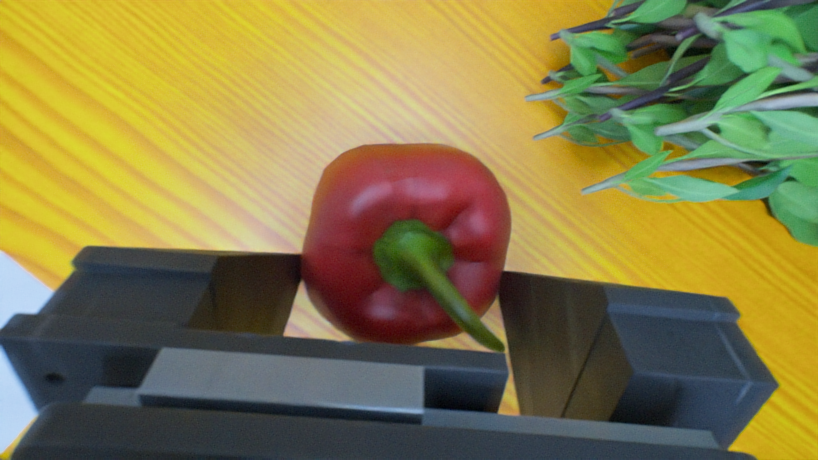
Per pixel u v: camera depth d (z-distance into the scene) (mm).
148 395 71
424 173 172
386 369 77
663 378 86
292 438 67
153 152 234
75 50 229
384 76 237
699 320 97
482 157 242
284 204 239
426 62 238
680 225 249
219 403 72
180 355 76
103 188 234
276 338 80
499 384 81
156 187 235
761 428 259
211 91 234
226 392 72
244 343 79
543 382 131
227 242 239
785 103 134
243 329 119
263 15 232
